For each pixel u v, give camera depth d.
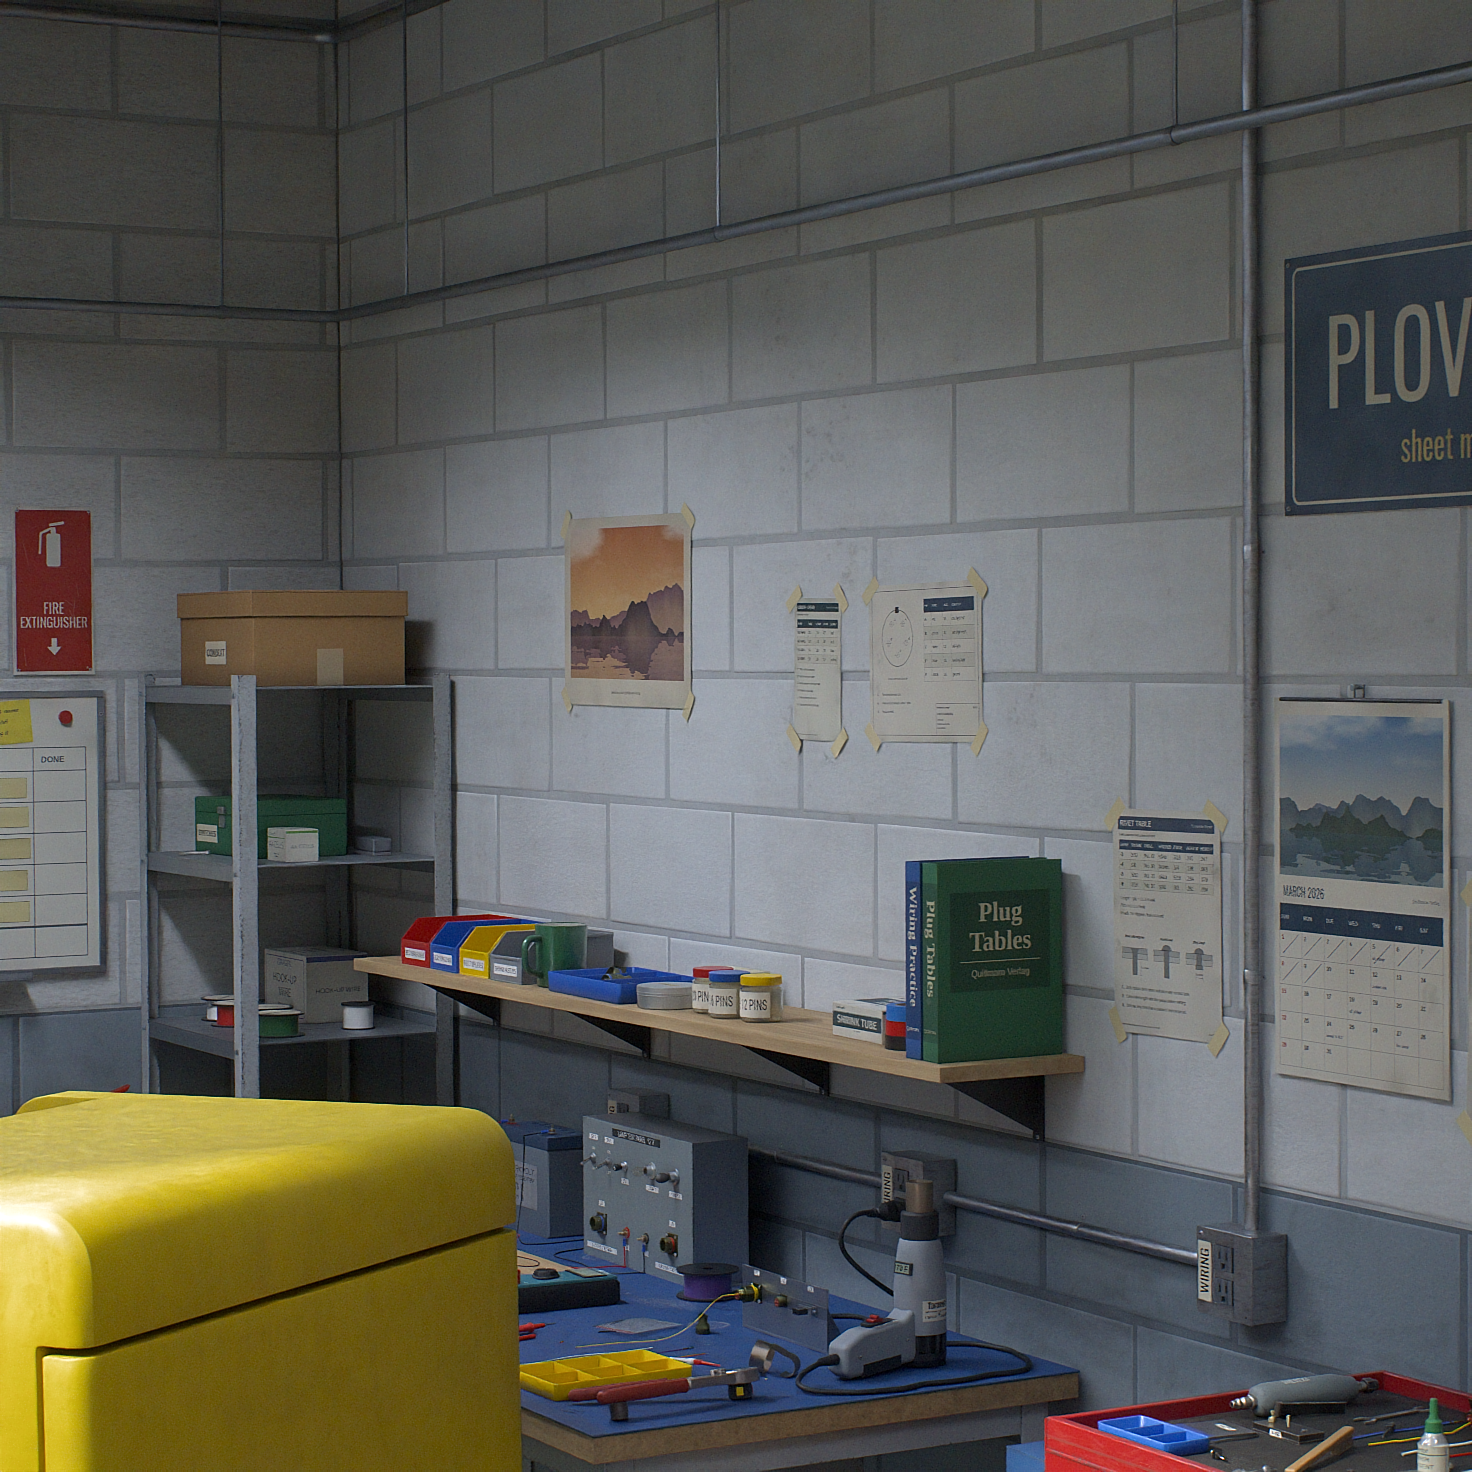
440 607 6.029
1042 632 4.450
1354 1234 3.933
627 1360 4.408
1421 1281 3.835
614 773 5.478
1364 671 3.900
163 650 6.231
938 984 4.304
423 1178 3.815
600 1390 4.196
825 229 4.893
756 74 5.053
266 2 6.308
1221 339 4.117
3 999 6.094
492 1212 3.942
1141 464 4.255
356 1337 3.689
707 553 5.206
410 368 6.123
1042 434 4.441
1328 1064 3.957
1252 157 4.034
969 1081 4.409
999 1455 4.566
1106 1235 4.312
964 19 4.580
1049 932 4.387
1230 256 4.100
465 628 5.943
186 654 6.136
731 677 5.151
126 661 6.197
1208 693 4.148
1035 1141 4.483
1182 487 4.185
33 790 6.102
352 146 6.325
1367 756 3.889
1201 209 4.145
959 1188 4.637
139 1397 3.350
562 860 5.640
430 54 6.026
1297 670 4.002
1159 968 4.239
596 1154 5.208
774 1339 4.588
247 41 6.289
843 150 4.848
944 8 4.620
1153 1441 3.513
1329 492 3.943
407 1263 3.785
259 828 5.967
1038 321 4.446
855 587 4.839
